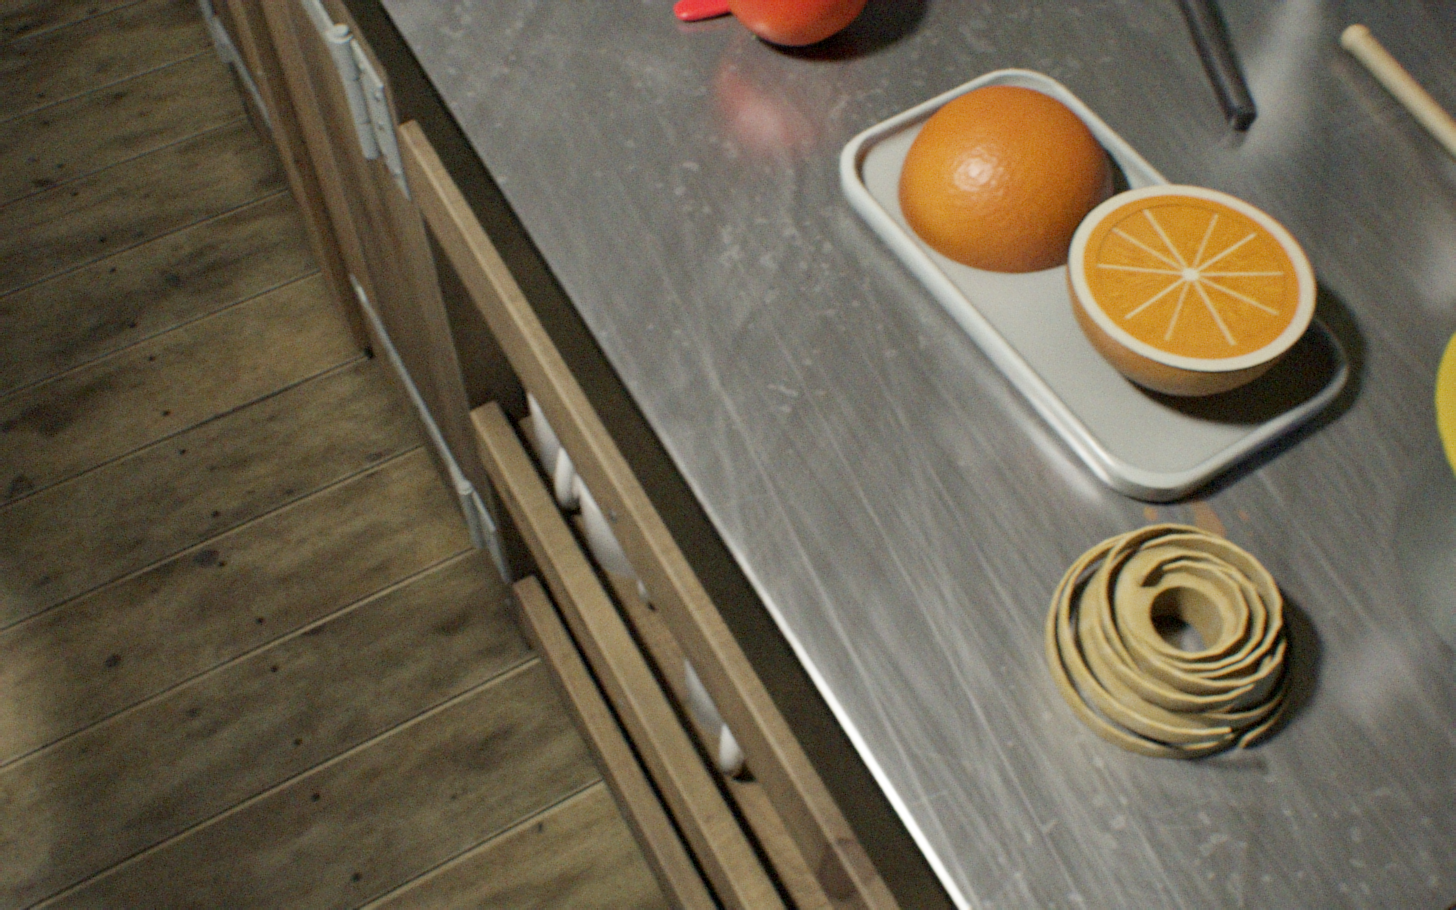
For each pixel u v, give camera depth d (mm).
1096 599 388
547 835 1275
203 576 1421
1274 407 444
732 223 494
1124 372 428
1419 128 520
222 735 1327
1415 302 474
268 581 1417
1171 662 376
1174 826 376
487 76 535
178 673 1362
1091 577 402
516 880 1252
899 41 546
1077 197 465
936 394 453
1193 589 393
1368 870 369
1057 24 551
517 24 551
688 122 521
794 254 486
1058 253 471
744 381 456
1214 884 367
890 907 577
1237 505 430
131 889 1248
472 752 1318
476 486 1197
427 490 1477
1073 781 382
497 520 1181
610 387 472
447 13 555
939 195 470
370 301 1357
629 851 1267
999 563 419
